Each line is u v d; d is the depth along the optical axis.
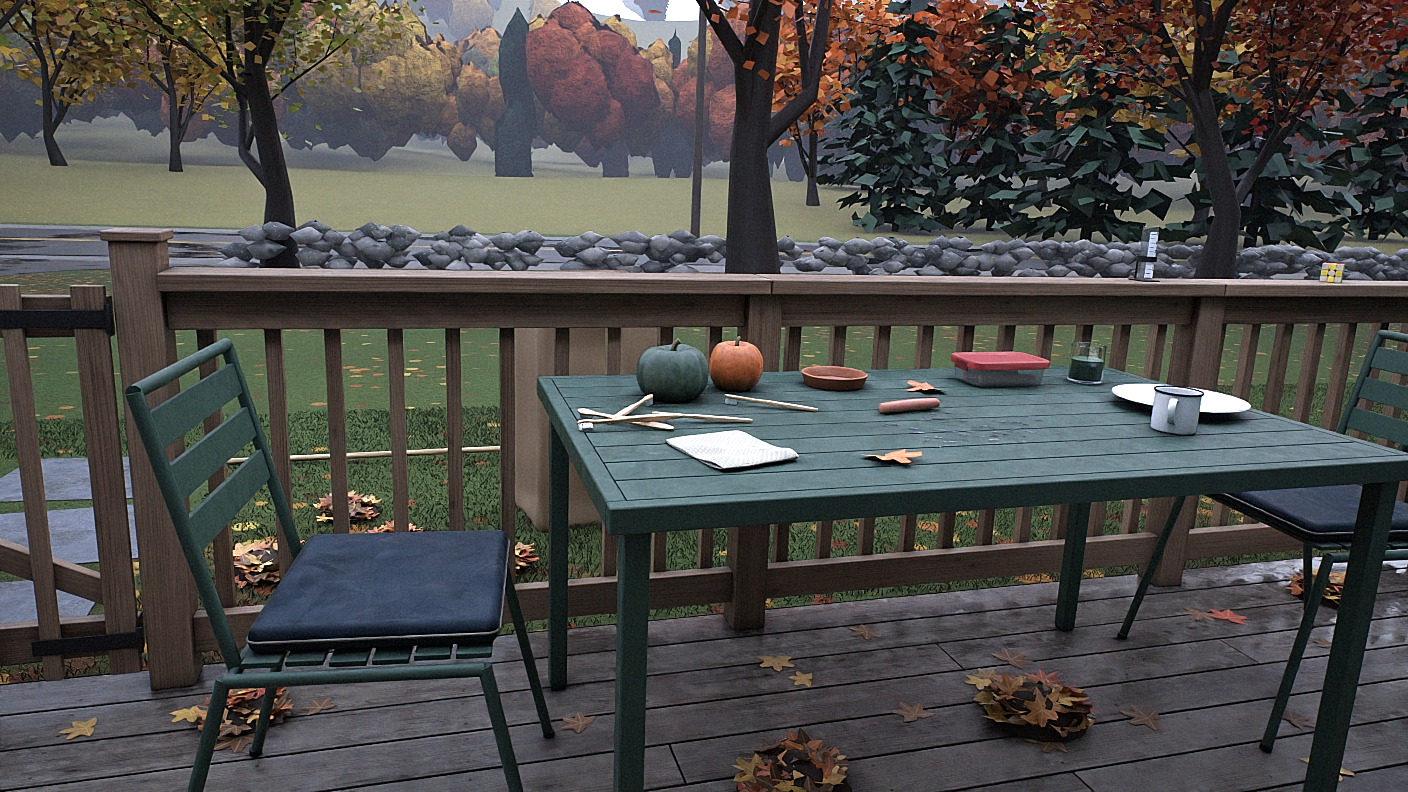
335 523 2.241
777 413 1.848
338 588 1.548
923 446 1.653
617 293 2.213
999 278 2.596
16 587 2.618
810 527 3.328
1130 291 2.624
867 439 1.684
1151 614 2.745
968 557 2.740
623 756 1.396
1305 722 2.203
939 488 1.424
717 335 2.411
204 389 1.531
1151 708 2.239
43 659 2.058
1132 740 2.104
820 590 2.621
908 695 2.250
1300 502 2.201
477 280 2.115
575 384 2.032
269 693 1.883
